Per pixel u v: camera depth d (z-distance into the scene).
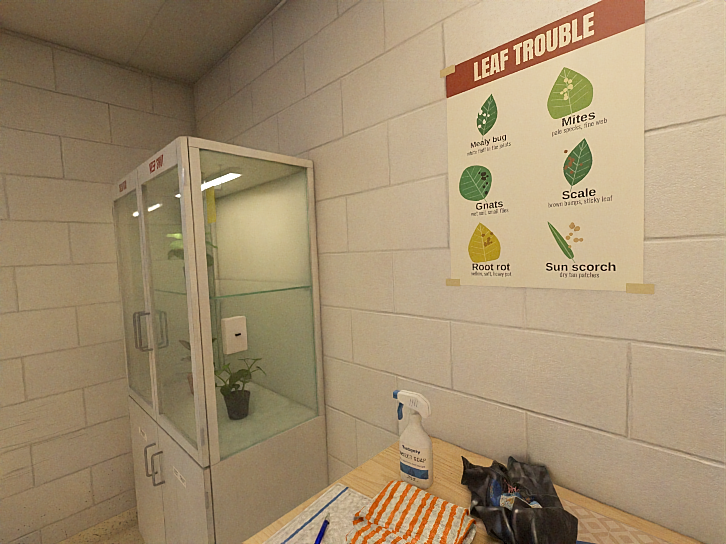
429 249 1.026
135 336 1.371
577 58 0.737
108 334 1.812
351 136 1.214
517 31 0.817
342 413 1.352
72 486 1.716
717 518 0.639
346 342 1.307
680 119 0.636
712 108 0.607
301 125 1.402
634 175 0.685
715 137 0.607
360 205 1.207
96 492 1.784
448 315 0.998
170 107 2.008
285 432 1.280
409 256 1.078
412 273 1.075
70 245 1.700
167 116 1.998
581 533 0.680
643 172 0.675
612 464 0.747
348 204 1.248
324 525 0.707
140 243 1.372
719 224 0.611
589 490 0.781
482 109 0.885
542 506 0.746
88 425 1.758
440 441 1.027
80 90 1.720
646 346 0.693
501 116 0.853
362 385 1.264
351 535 0.673
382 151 1.123
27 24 1.508
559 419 0.813
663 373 0.678
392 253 1.124
